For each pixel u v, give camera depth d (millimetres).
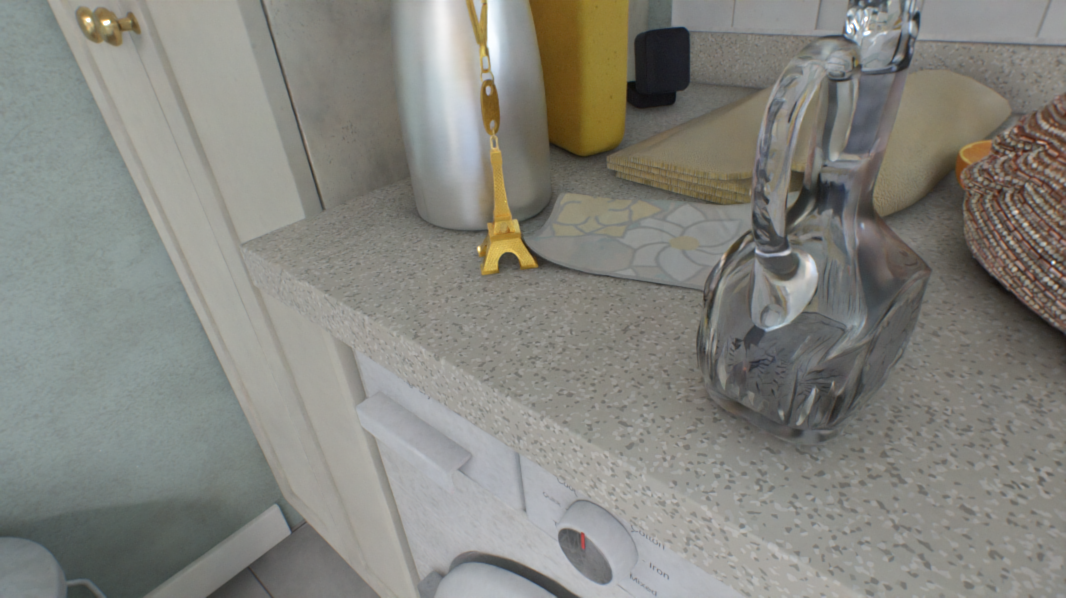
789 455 237
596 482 261
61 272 843
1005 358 276
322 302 386
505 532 480
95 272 875
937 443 236
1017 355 277
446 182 417
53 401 888
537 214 455
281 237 456
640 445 248
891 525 207
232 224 672
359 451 752
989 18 557
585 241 405
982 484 219
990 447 233
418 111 397
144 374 974
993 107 516
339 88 492
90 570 1013
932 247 366
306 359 723
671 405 266
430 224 455
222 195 652
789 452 238
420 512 608
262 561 1254
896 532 205
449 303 355
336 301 369
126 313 924
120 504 1015
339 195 525
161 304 959
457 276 382
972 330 295
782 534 208
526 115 405
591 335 316
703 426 254
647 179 485
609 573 341
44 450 900
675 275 359
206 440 1096
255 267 448
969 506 211
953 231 382
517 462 409
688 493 225
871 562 196
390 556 899
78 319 878
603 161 544
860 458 233
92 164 829
